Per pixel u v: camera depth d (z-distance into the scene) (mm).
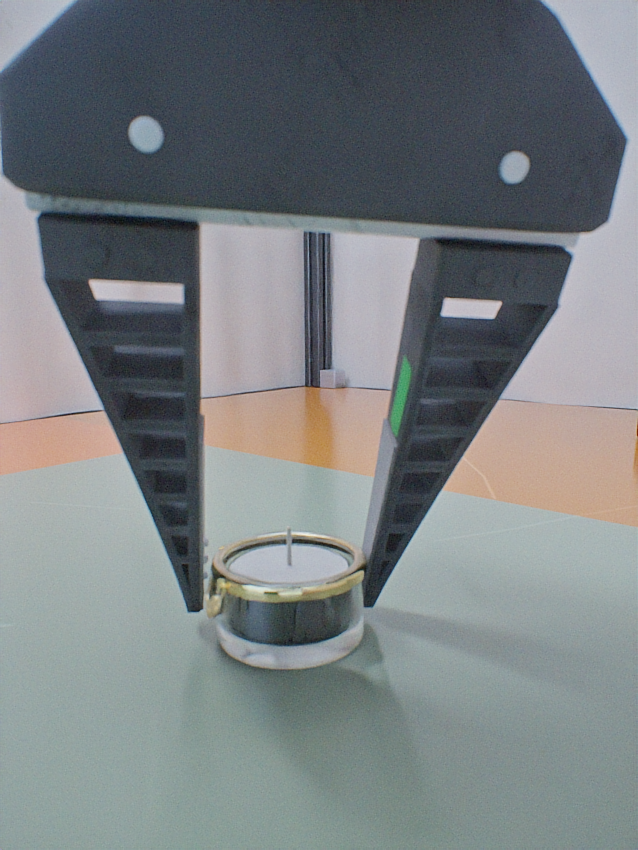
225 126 115
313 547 217
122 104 112
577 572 251
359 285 942
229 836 123
